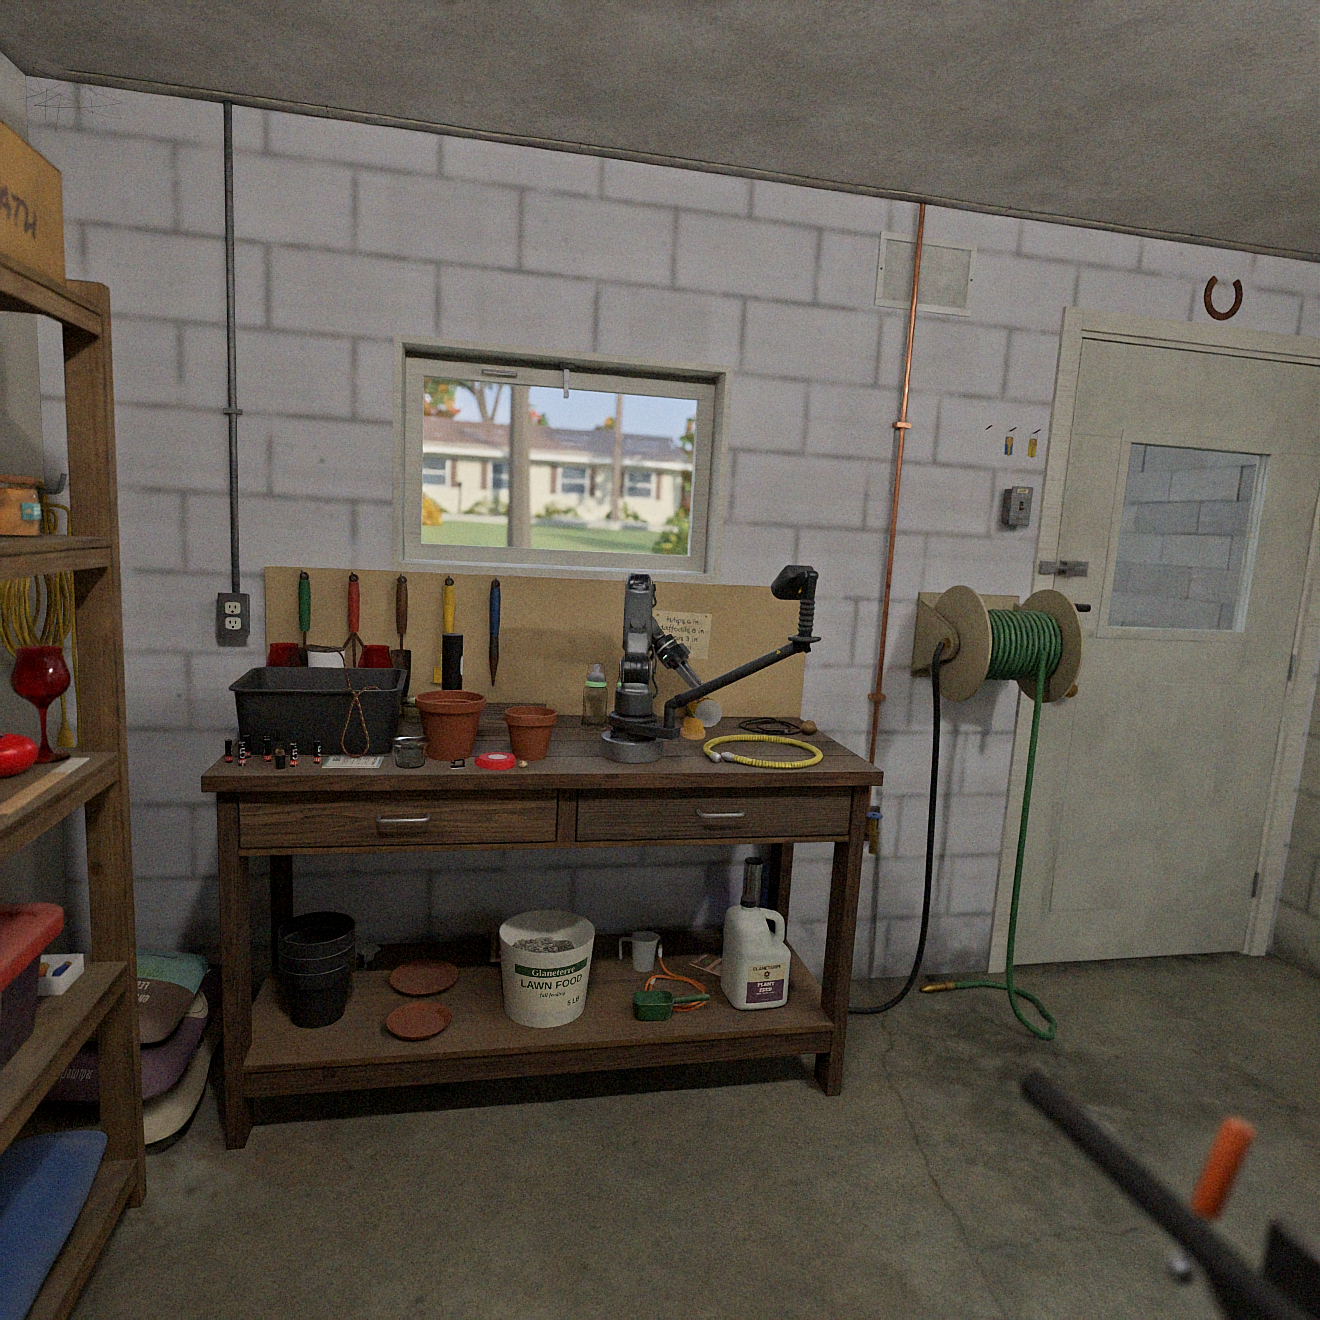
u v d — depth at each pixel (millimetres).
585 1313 1563
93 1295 1541
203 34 1763
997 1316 1602
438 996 2203
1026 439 2631
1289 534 2885
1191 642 2872
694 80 1844
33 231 1324
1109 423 2683
